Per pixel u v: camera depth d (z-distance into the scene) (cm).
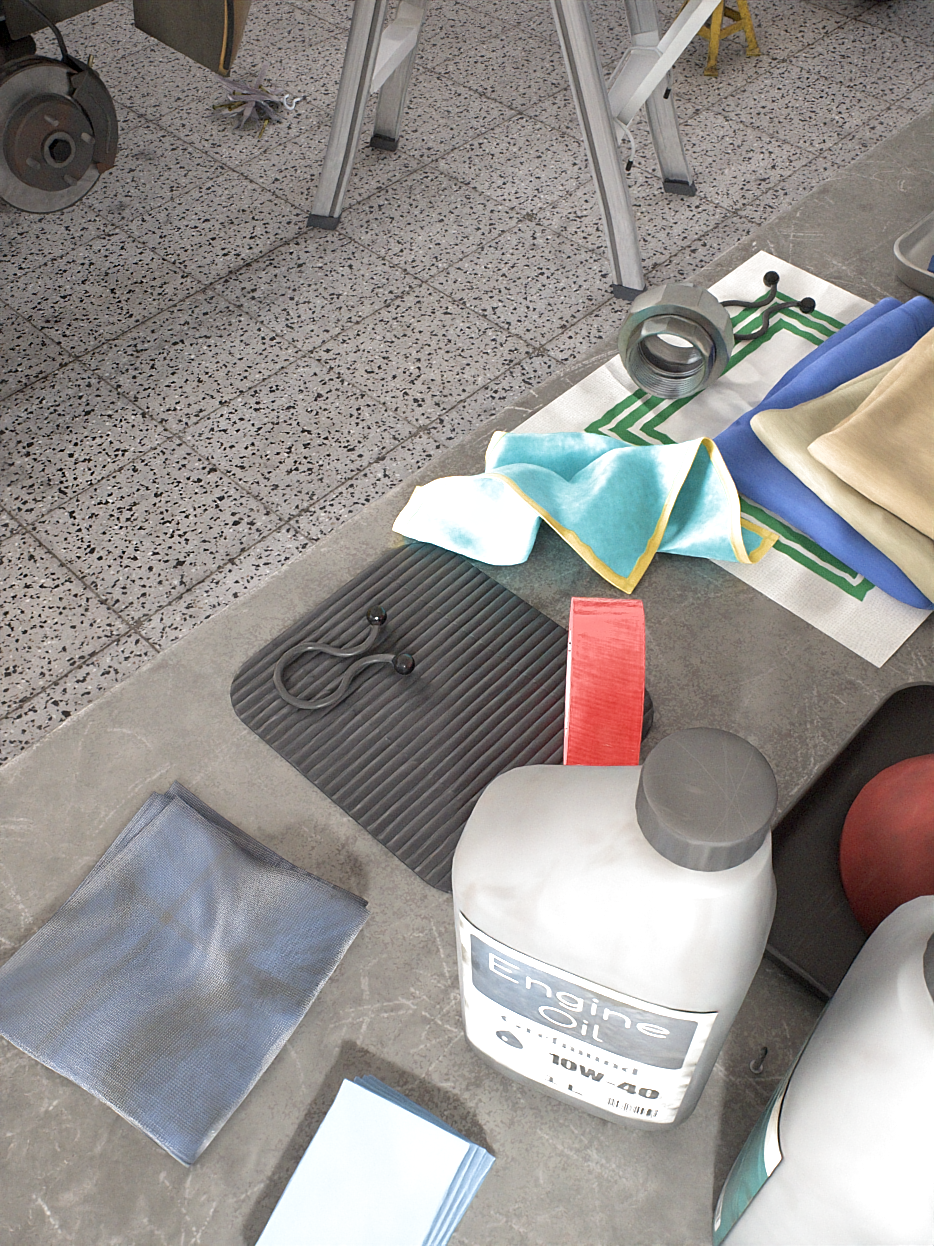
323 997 51.4
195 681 62.2
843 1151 31.5
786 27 289.7
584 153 255.1
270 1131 47.9
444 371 210.3
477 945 39.5
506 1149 47.3
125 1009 49.8
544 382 76.8
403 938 53.0
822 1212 33.2
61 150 181.2
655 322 71.1
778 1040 49.9
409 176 250.7
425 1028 50.4
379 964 52.3
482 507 68.5
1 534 187.3
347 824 56.7
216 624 64.6
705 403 75.1
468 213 241.5
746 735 59.4
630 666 52.0
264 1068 48.8
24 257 234.7
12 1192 46.7
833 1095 31.8
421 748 59.0
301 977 50.3
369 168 252.9
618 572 65.6
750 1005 50.8
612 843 33.9
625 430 73.6
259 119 266.7
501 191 246.4
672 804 31.4
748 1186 37.8
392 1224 44.1
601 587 65.7
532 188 246.9
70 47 290.1
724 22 292.0
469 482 67.3
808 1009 50.7
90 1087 48.1
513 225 238.5
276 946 50.6
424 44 287.7
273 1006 49.8
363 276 228.6
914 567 62.7
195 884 54.0
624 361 74.7
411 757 58.7
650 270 228.1
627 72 216.1
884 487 64.4
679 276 226.7
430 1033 50.3
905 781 53.5
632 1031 39.1
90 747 59.7
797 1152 32.6
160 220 242.0
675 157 238.9
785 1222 35.8
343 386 208.3
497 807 38.3
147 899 53.7
